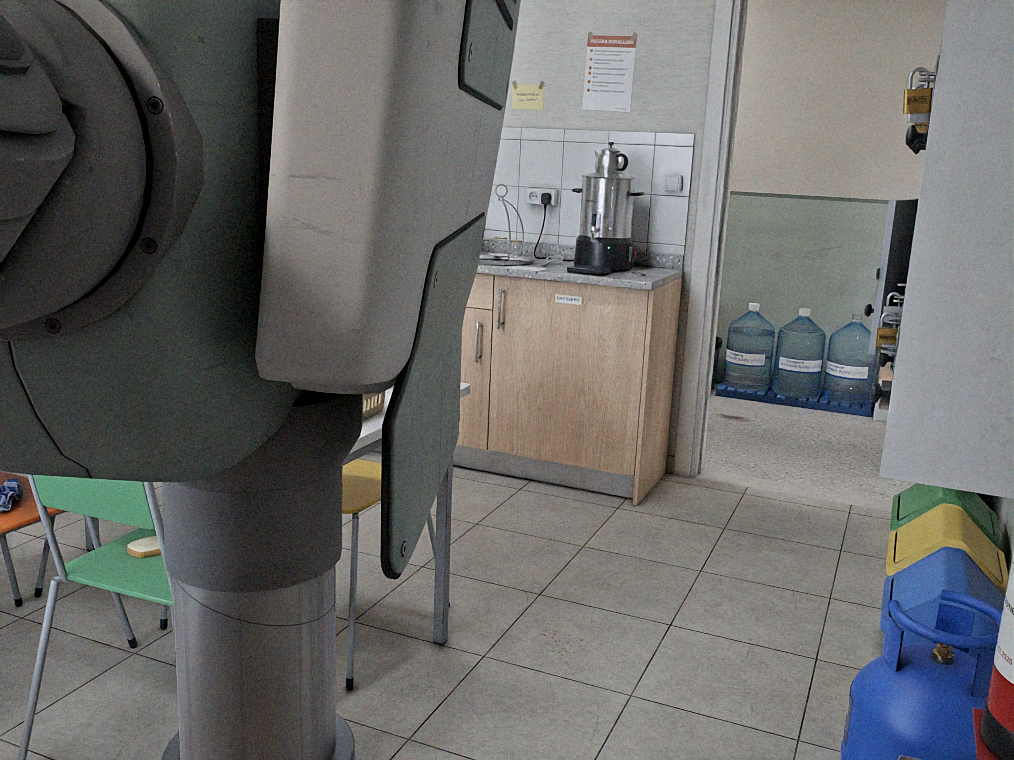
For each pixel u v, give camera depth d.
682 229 3.924
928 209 1.457
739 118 5.512
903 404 1.528
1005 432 1.477
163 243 0.331
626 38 3.865
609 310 3.644
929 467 1.532
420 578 3.054
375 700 2.376
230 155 0.368
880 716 1.708
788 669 2.607
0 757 2.099
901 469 1.550
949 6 1.392
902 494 2.743
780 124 5.430
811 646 2.736
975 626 1.930
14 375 0.359
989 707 1.242
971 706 1.659
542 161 4.104
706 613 2.905
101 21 0.314
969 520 2.407
